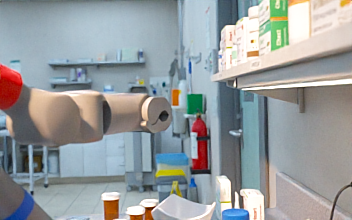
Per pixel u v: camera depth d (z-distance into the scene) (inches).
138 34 262.75
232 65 36.53
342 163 31.93
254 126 77.22
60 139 20.79
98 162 239.39
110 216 45.33
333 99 33.21
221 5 90.19
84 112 23.14
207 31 112.32
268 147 53.20
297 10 19.31
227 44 38.23
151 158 213.00
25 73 260.05
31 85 260.42
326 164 34.96
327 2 16.05
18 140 21.40
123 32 262.27
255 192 39.54
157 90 263.64
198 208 38.52
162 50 263.74
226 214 31.97
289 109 44.30
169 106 31.81
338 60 14.80
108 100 25.28
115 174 240.05
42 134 20.27
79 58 261.39
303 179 40.63
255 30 28.21
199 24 133.37
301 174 41.15
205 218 34.87
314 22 17.19
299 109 39.73
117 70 262.72
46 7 259.58
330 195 34.35
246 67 27.09
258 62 23.81
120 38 262.28
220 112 90.81
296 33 19.41
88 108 23.24
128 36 262.48
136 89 263.62
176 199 39.20
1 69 18.32
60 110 20.72
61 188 230.32
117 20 261.89
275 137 49.89
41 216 20.26
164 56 263.91
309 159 38.85
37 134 20.38
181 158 178.01
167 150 241.12
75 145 238.51
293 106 42.97
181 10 203.95
